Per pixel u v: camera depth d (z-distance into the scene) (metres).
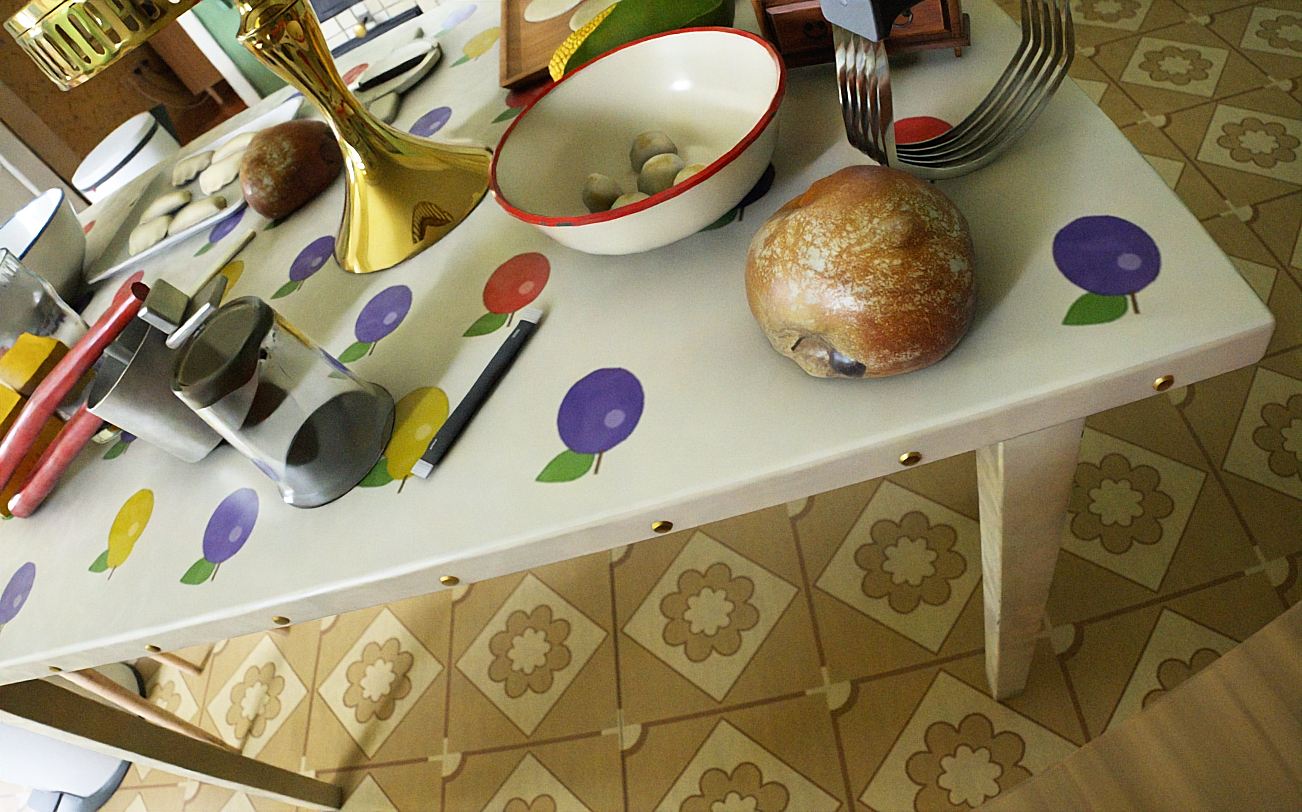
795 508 1.142
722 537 1.159
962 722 0.878
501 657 1.175
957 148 0.364
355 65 0.819
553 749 1.053
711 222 0.377
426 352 0.435
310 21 0.429
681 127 0.459
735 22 0.539
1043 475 0.433
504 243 0.472
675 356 0.360
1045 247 0.317
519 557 0.342
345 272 0.530
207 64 3.615
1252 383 0.967
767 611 1.062
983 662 0.911
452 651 1.214
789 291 0.296
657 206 0.346
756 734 0.966
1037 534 0.498
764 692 0.995
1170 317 0.275
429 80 0.694
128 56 3.368
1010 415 0.287
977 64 0.409
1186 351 0.266
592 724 1.056
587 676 1.103
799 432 0.310
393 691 1.209
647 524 0.327
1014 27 0.419
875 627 0.991
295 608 0.370
